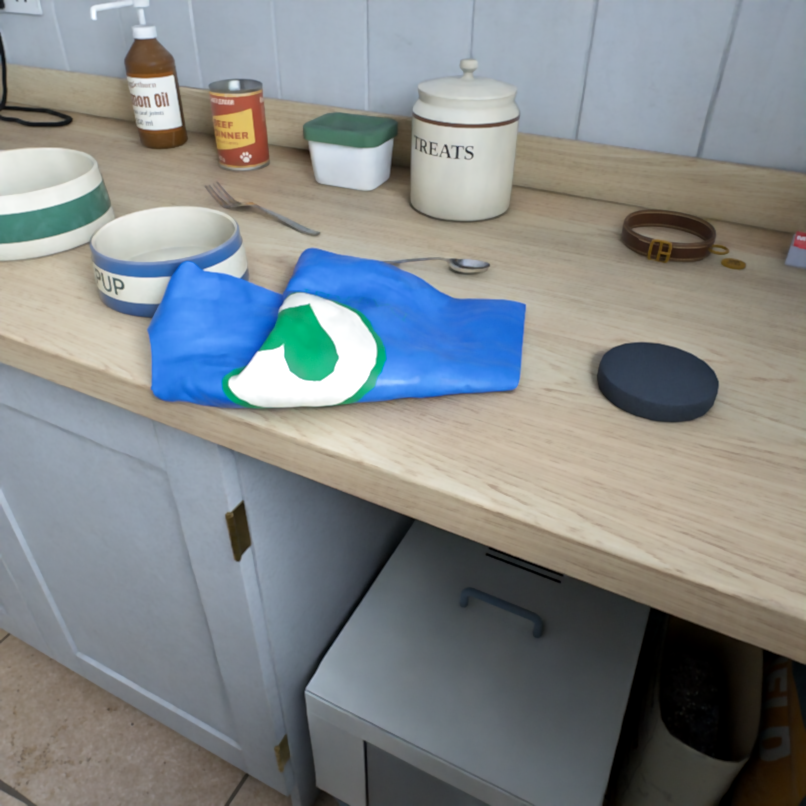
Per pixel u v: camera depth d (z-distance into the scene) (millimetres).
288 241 772
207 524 678
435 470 463
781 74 738
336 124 905
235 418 511
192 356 532
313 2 936
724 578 390
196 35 1049
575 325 624
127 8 1080
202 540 701
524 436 493
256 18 988
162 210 704
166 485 690
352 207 861
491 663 894
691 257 733
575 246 769
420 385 513
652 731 899
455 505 450
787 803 801
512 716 835
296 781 1016
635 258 745
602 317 637
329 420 506
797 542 413
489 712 839
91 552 873
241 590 721
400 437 491
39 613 1087
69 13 1138
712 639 1100
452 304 648
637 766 950
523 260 737
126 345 588
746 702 939
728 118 784
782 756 840
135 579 855
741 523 425
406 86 940
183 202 870
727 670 1070
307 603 864
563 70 838
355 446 482
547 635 929
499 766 786
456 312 633
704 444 488
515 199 890
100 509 792
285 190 909
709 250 738
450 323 613
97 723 1227
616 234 799
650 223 818
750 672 964
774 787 827
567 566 433
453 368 524
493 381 527
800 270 726
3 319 623
